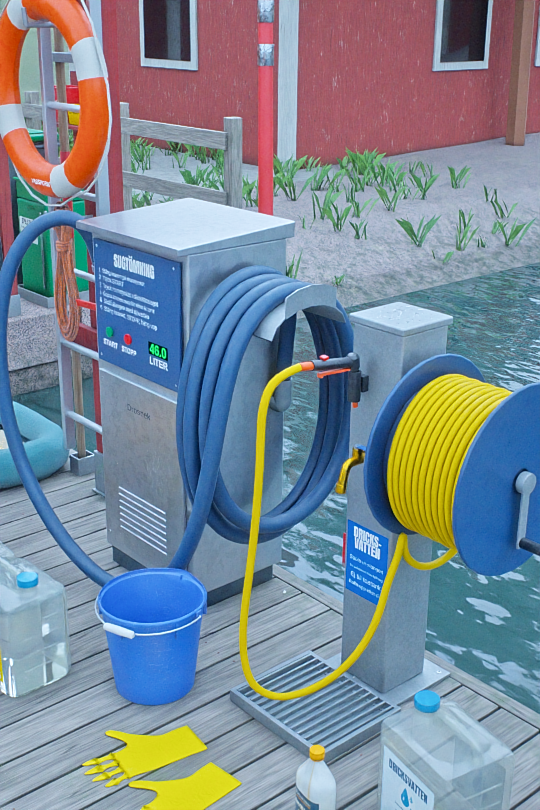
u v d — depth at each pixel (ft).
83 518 12.296
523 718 8.931
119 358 10.226
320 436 10.364
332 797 7.233
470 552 7.647
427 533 8.054
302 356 22.805
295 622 10.267
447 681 9.396
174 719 8.886
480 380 8.625
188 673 9.083
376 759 8.416
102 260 10.063
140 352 9.922
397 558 8.456
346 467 8.385
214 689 9.254
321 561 14.433
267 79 15.607
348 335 9.562
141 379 10.087
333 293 9.005
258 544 10.665
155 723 8.810
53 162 11.723
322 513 15.792
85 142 10.404
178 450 9.358
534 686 11.830
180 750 8.477
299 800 7.348
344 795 8.030
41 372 20.720
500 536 7.853
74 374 13.016
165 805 7.894
